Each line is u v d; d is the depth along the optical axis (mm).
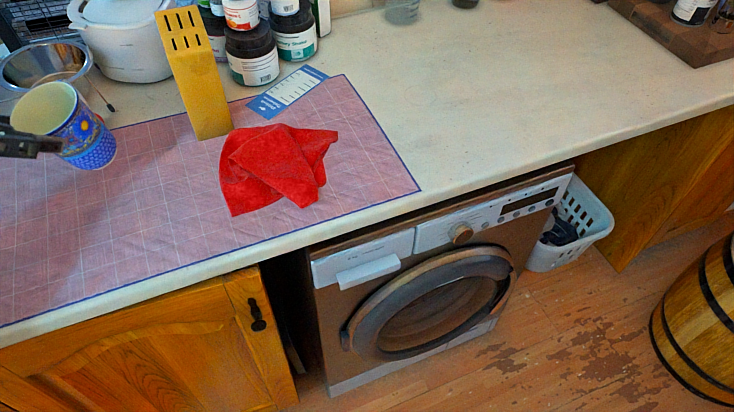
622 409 1551
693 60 1131
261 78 1060
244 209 860
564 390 1583
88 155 716
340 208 871
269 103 1042
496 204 1013
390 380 1593
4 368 806
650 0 1232
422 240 1001
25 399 898
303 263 1020
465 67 1134
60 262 795
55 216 852
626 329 1717
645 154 1571
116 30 968
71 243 818
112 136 752
